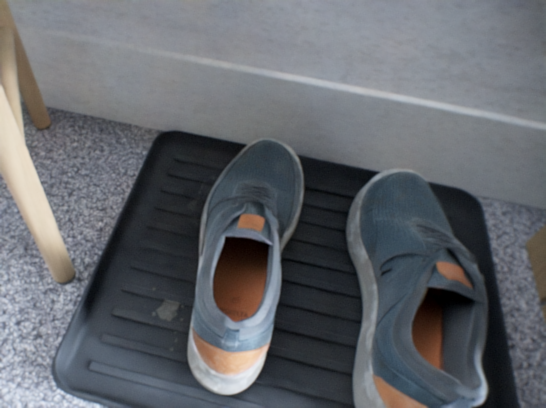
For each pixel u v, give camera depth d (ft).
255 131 1.957
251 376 1.315
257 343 1.172
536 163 1.754
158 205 1.778
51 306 1.520
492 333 1.513
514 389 1.356
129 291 1.542
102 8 1.722
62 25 1.821
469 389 0.989
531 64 1.509
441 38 1.516
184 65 1.787
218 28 1.675
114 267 1.609
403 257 1.344
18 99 1.372
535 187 1.841
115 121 2.104
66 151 1.967
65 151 1.967
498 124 1.667
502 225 1.854
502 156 1.767
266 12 1.588
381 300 1.393
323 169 1.930
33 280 1.576
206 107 1.920
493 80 1.583
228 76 1.778
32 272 1.595
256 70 1.749
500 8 1.402
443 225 1.511
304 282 1.603
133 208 1.757
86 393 1.330
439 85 1.645
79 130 2.053
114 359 1.409
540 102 1.602
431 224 1.482
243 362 1.164
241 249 1.524
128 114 2.053
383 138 1.832
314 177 1.940
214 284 1.415
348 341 1.476
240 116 1.914
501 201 1.937
